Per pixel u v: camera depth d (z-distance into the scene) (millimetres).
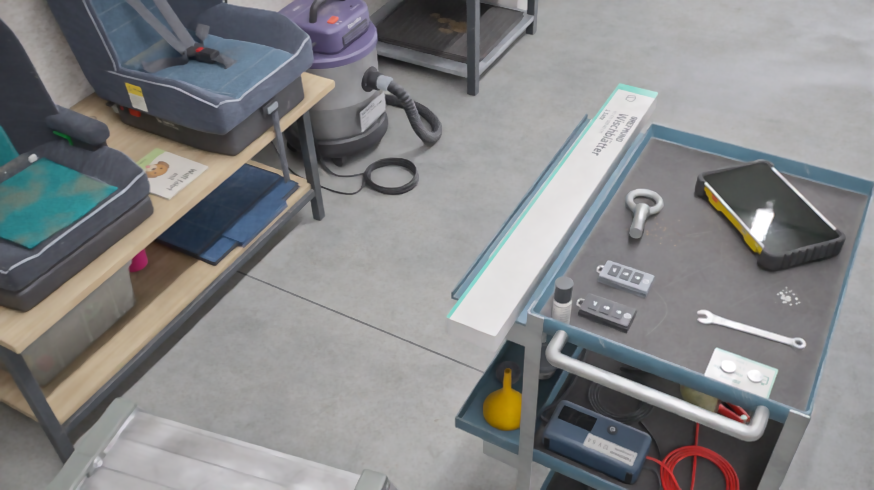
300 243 2618
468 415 1513
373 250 2585
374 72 2726
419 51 3291
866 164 2831
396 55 3279
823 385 2159
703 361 1167
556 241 1305
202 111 1947
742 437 1063
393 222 2679
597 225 1384
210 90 2013
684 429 1478
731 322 1212
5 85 1851
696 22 3587
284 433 2097
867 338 2270
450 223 2668
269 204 2500
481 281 1245
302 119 2431
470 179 2832
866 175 2788
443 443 2062
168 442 1184
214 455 1166
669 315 1233
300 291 2463
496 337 1173
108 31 2104
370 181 2788
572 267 1313
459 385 2192
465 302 1215
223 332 2352
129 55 2160
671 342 1194
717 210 1385
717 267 1303
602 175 1424
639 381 1554
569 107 3135
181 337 2343
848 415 2089
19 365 1786
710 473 1412
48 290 1725
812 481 1957
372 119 2849
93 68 2047
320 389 2195
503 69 3349
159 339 2173
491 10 3495
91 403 2023
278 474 1141
